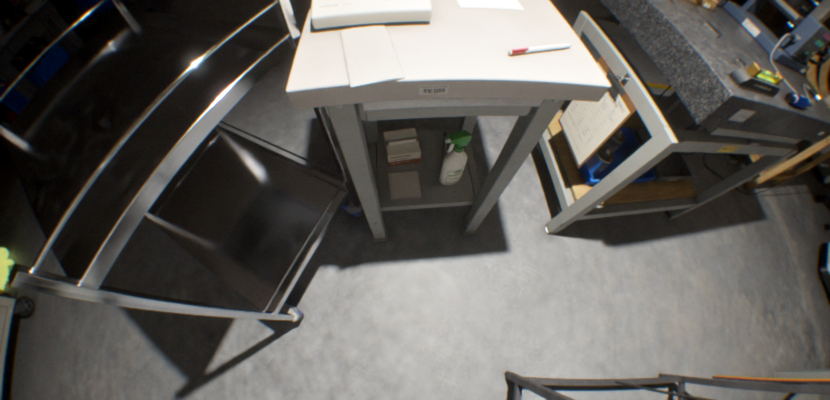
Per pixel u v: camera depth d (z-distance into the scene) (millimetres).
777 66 444
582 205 896
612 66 667
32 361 786
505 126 1421
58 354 833
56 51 1155
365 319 1017
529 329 999
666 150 539
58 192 267
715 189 906
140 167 283
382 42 388
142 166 283
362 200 780
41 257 168
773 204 1257
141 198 274
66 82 391
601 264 1106
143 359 891
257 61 362
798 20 363
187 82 349
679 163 1057
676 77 456
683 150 549
